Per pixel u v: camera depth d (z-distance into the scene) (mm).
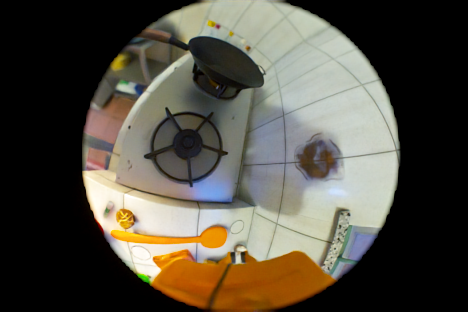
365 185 66
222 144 294
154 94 168
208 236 173
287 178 237
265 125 388
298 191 196
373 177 55
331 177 136
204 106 271
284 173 250
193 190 223
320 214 128
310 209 153
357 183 82
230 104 338
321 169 161
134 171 132
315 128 194
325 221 112
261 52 377
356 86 78
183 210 165
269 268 53
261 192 303
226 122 317
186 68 229
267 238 208
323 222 114
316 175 168
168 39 61
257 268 56
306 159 202
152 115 169
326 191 137
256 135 427
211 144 273
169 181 188
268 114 389
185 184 213
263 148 362
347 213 75
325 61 144
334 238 72
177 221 149
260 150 374
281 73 367
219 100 309
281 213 212
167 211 142
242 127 359
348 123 114
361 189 72
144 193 140
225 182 286
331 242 77
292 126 265
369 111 63
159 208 132
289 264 50
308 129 213
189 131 213
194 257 139
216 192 263
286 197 219
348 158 110
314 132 195
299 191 194
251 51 381
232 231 227
